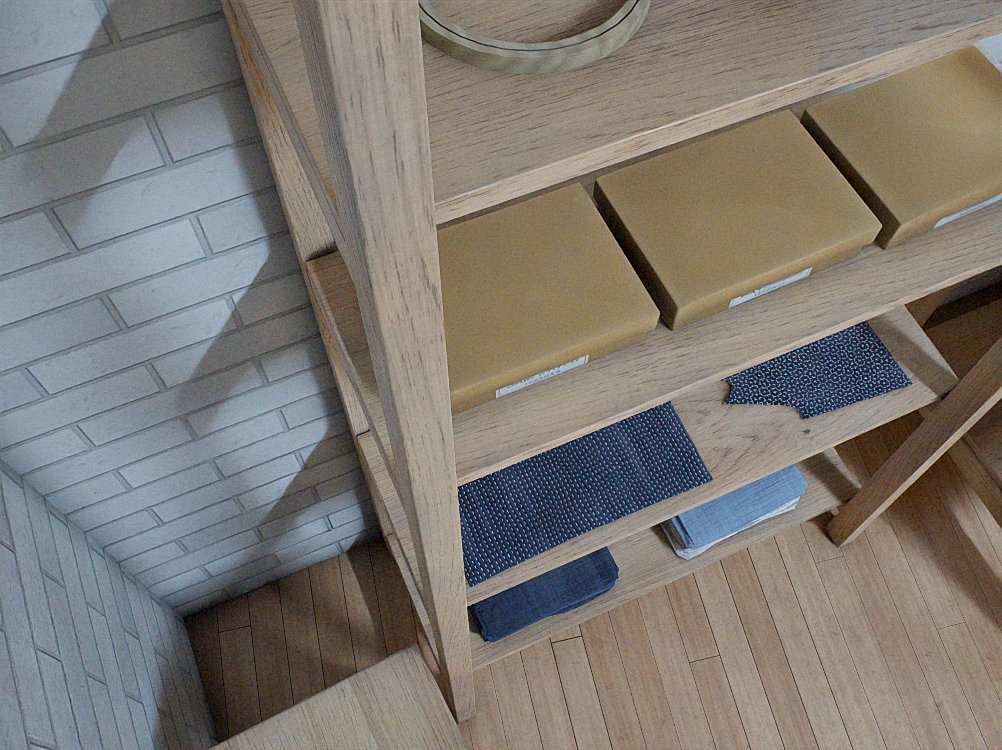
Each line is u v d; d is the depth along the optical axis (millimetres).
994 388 1208
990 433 1664
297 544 1623
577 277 844
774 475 1606
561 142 501
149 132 767
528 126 506
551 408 840
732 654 1673
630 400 844
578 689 1642
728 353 869
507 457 817
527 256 854
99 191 796
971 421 1296
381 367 528
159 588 1535
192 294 959
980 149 924
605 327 820
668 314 868
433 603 923
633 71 527
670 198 888
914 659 1672
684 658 1669
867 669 1663
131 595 1393
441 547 784
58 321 908
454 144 500
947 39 552
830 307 894
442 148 498
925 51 553
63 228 813
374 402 840
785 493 1596
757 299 897
